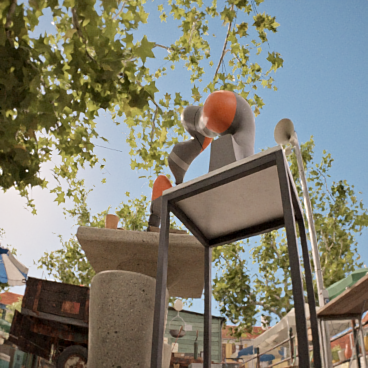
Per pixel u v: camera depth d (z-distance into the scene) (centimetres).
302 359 55.1
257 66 715.8
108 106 296.4
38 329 355.5
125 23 257.0
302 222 102.5
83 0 208.7
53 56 263.1
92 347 86.7
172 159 163.9
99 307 89.8
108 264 158.2
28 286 347.3
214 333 925.6
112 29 276.7
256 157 85.1
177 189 99.0
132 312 87.9
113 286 90.5
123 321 86.3
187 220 110.1
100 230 138.4
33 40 273.0
